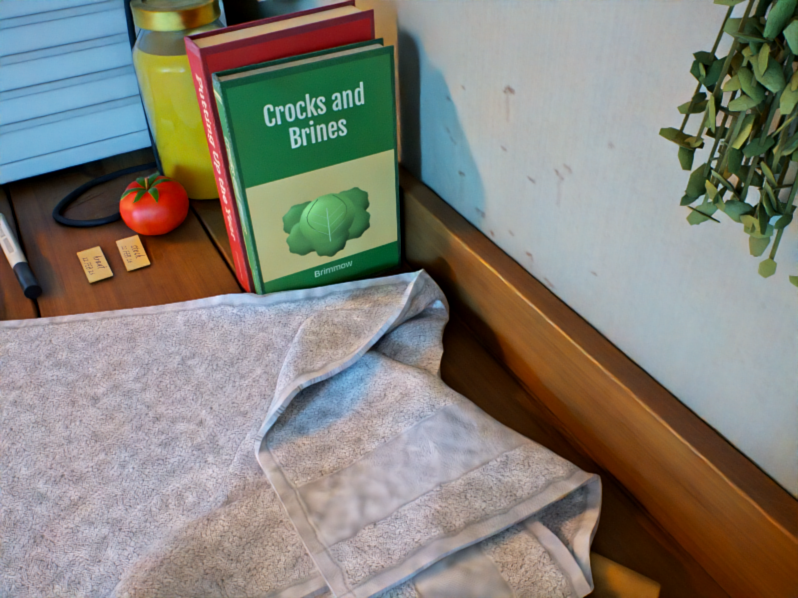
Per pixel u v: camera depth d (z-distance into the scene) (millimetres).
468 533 365
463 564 355
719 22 281
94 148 718
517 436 418
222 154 478
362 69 468
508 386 481
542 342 441
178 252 614
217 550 365
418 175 562
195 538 369
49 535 398
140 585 329
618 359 399
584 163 380
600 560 358
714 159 257
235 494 405
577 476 398
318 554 362
